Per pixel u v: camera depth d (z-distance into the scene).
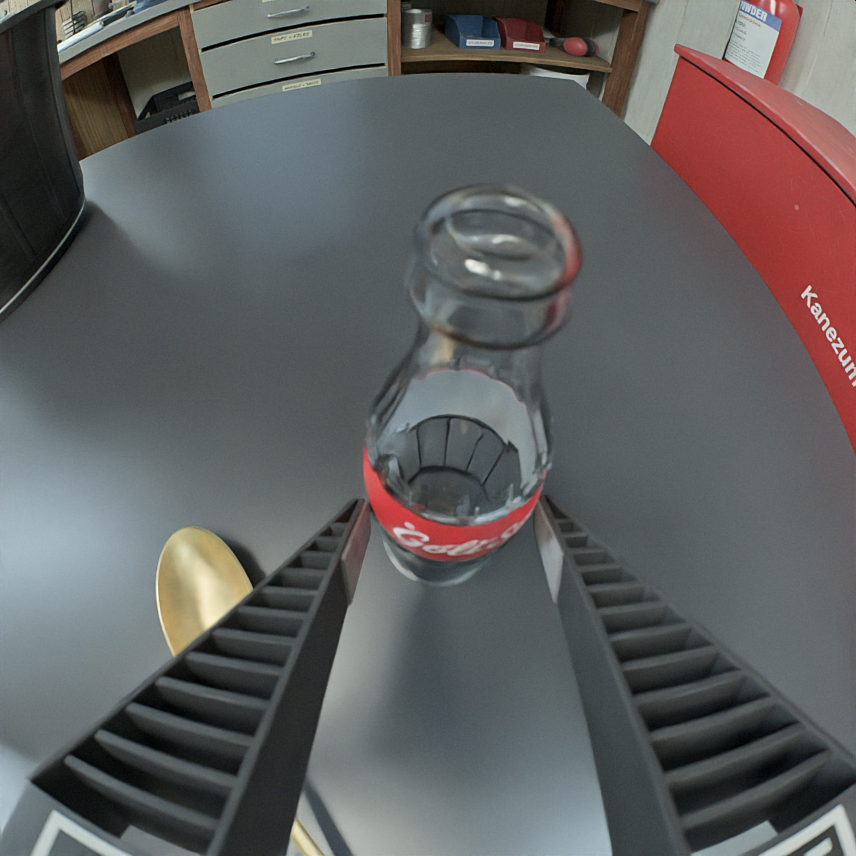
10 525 0.198
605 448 0.233
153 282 0.284
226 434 0.232
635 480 0.225
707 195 0.414
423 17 0.978
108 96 1.074
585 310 0.275
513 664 0.185
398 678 0.181
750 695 0.053
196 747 0.053
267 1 0.703
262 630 0.085
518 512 0.109
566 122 0.406
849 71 0.343
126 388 0.244
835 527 0.210
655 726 0.058
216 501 0.215
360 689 0.179
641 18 0.861
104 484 0.216
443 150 0.360
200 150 0.375
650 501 0.220
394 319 0.267
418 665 0.184
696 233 0.326
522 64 1.257
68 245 0.312
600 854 0.135
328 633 0.091
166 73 1.196
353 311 0.270
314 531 0.211
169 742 0.054
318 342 0.259
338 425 0.236
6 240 0.225
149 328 0.265
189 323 0.266
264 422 0.235
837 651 0.172
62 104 0.225
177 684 0.060
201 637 0.074
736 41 0.525
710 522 0.214
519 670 0.184
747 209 0.360
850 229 0.233
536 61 1.096
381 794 0.155
